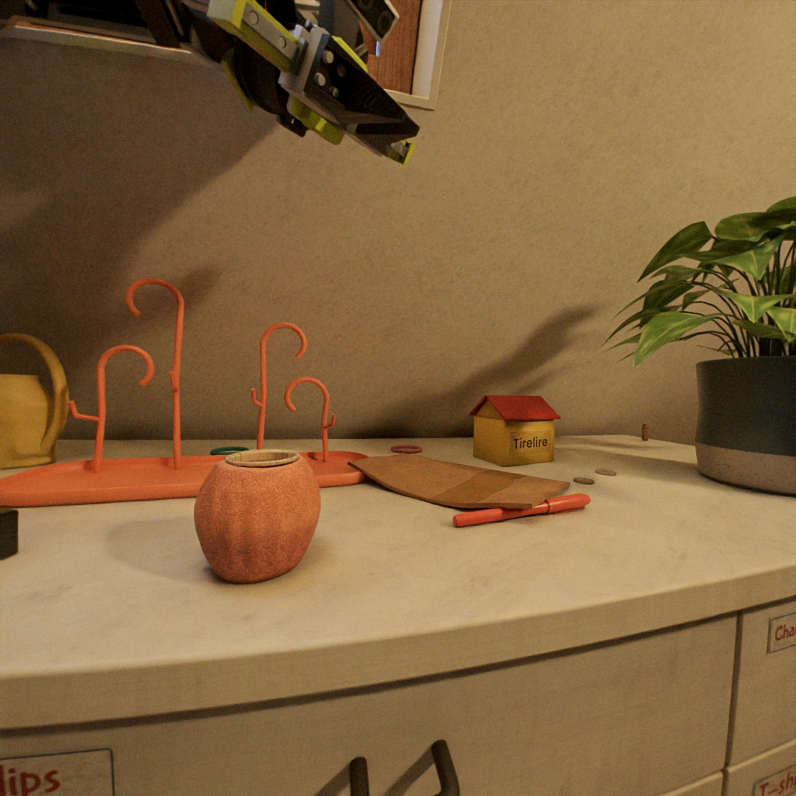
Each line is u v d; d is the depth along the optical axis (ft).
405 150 1.065
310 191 1.413
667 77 1.348
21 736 0.384
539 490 1.037
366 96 0.720
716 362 1.246
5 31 0.893
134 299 1.560
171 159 1.265
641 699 0.594
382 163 1.393
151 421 2.005
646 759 0.597
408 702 0.495
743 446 1.147
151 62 1.091
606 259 1.831
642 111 1.414
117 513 0.835
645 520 0.872
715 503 1.007
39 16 0.892
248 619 0.471
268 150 1.302
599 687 0.573
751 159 1.609
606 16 1.201
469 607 0.512
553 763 0.551
